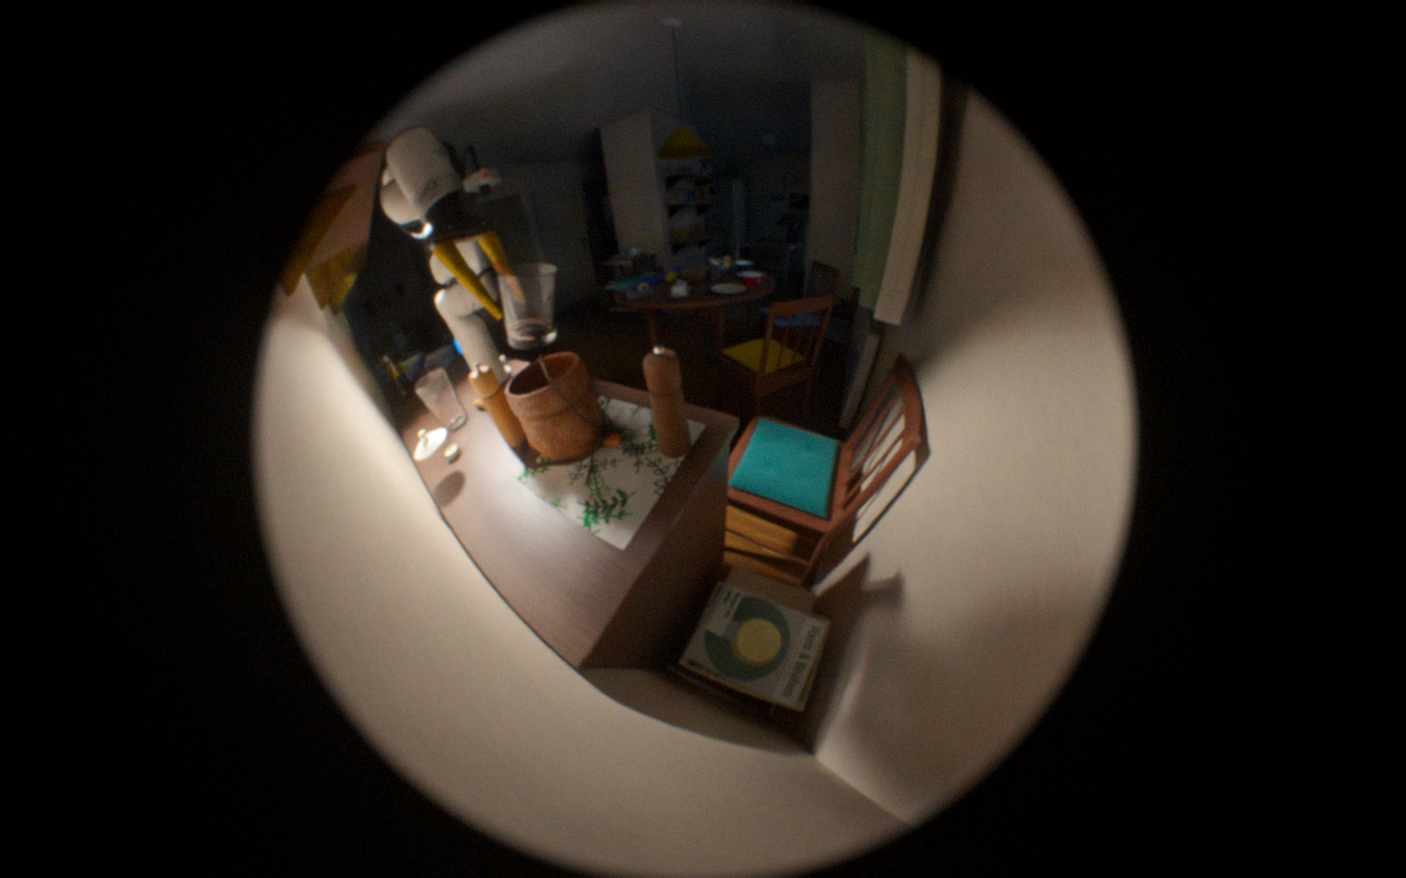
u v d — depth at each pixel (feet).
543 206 9.641
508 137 4.625
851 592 1.870
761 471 2.795
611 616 0.880
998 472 0.664
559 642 0.796
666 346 8.568
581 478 1.366
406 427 1.945
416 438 1.783
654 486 1.305
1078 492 0.273
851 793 0.409
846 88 3.000
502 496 1.302
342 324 1.877
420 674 0.214
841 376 6.791
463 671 0.320
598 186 17.637
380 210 4.216
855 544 2.315
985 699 0.291
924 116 0.653
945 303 1.362
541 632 0.818
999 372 0.738
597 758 0.325
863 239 2.147
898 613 1.042
